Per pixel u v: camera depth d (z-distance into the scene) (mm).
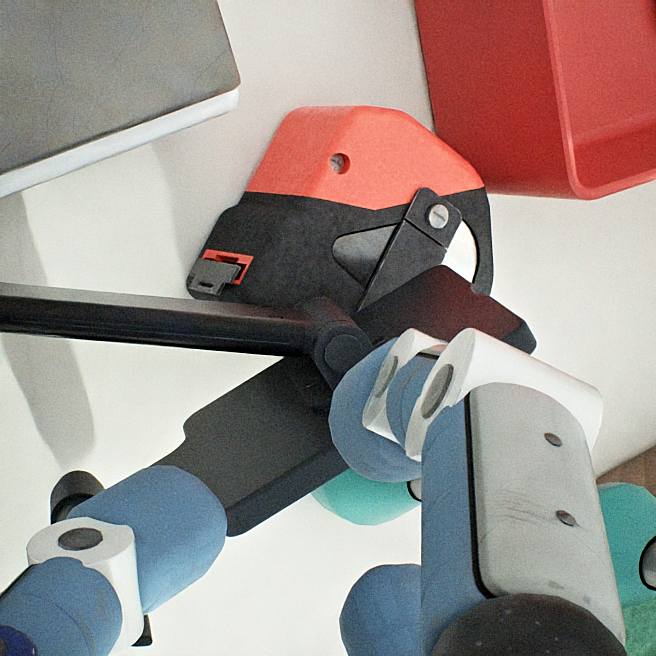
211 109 325
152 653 367
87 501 222
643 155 390
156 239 354
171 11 309
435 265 357
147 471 231
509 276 417
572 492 145
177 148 354
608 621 130
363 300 347
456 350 171
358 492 371
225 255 347
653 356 453
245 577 380
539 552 132
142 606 218
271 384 327
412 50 389
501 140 371
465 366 164
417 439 169
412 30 388
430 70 387
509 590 128
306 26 370
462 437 154
